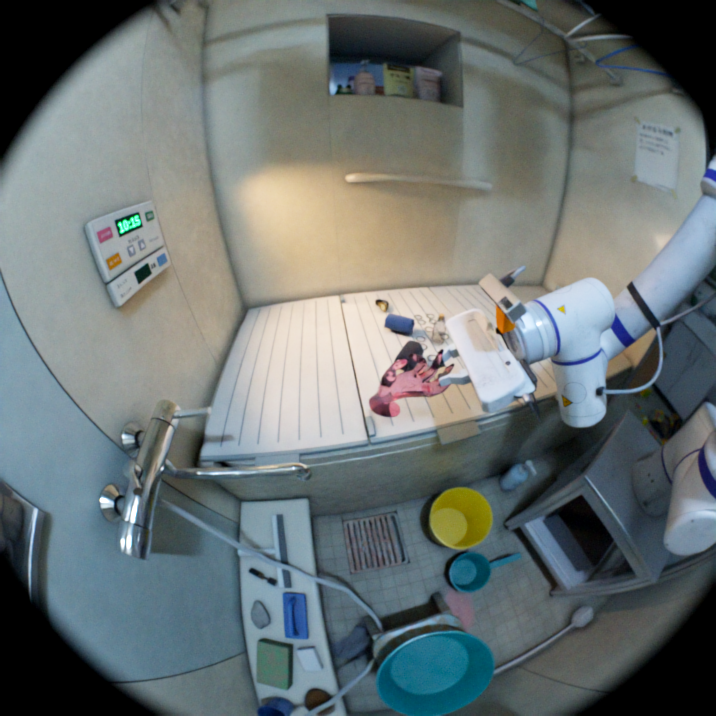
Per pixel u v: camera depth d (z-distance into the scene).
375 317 0.844
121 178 0.208
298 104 0.487
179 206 0.431
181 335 0.474
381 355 0.689
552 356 0.320
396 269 0.972
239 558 0.463
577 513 0.514
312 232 0.811
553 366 0.347
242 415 0.534
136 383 0.306
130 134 0.178
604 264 0.699
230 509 0.529
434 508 0.731
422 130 0.605
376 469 0.560
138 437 0.265
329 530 0.778
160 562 0.216
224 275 0.746
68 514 0.094
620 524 0.269
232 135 0.506
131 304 0.302
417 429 0.501
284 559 0.469
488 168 0.714
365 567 0.667
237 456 0.450
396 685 0.210
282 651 0.251
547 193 0.785
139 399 0.308
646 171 0.302
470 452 0.621
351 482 0.594
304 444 0.479
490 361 0.329
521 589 0.511
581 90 0.326
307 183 0.688
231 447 0.466
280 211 0.734
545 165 0.690
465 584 0.577
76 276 0.166
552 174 0.717
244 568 0.441
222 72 0.320
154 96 0.177
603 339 0.331
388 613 0.526
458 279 1.050
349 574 0.647
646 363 0.999
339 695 0.168
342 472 0.538
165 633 0.116
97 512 0.145
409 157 0.674
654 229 0.389
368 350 0.707
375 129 0.592
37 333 0.103
